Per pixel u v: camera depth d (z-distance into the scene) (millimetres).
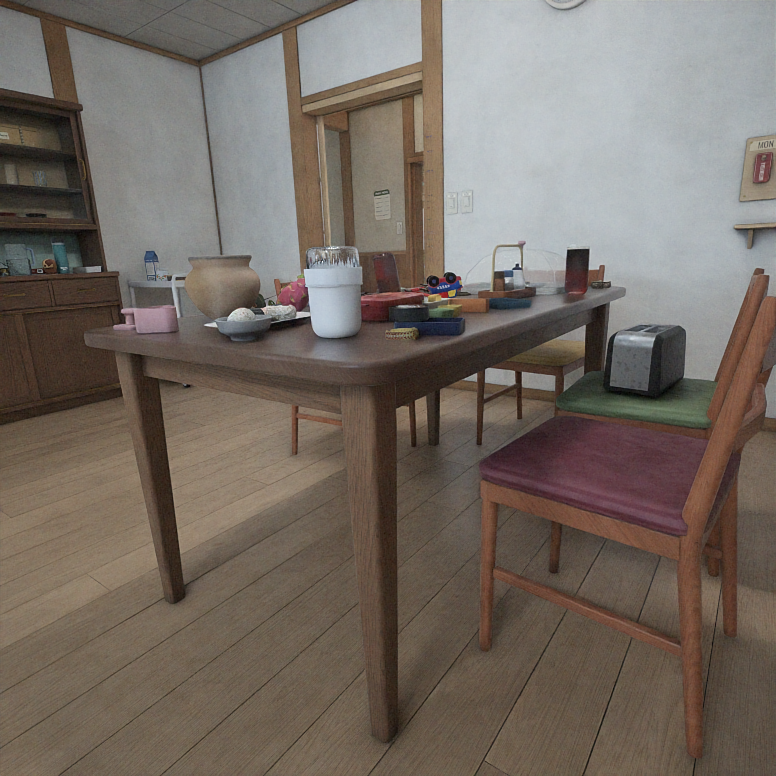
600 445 1091
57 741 986
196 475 2204
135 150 3889
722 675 1077
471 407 3023
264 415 3028
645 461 1002
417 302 1222
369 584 866
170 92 4054
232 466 2286
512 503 1027
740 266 2379
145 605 1372
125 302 3964
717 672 1085
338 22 3356
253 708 1042
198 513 1867
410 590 1391
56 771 927
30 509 1950
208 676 1128
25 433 2866
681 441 1101
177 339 980
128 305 3986
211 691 1088
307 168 3802
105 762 941
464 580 1424
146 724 1016
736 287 2406
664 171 2472
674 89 2376
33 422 3068
